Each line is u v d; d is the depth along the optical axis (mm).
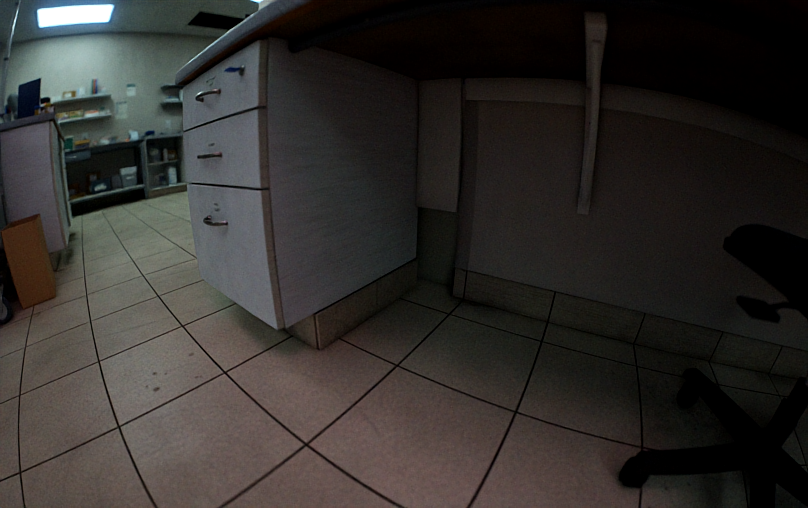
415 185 1002
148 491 310
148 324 792
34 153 881
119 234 1809
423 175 980
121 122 3323
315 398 597
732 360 476
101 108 2914
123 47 2920
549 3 258
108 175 3360
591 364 653
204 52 539
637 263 668
